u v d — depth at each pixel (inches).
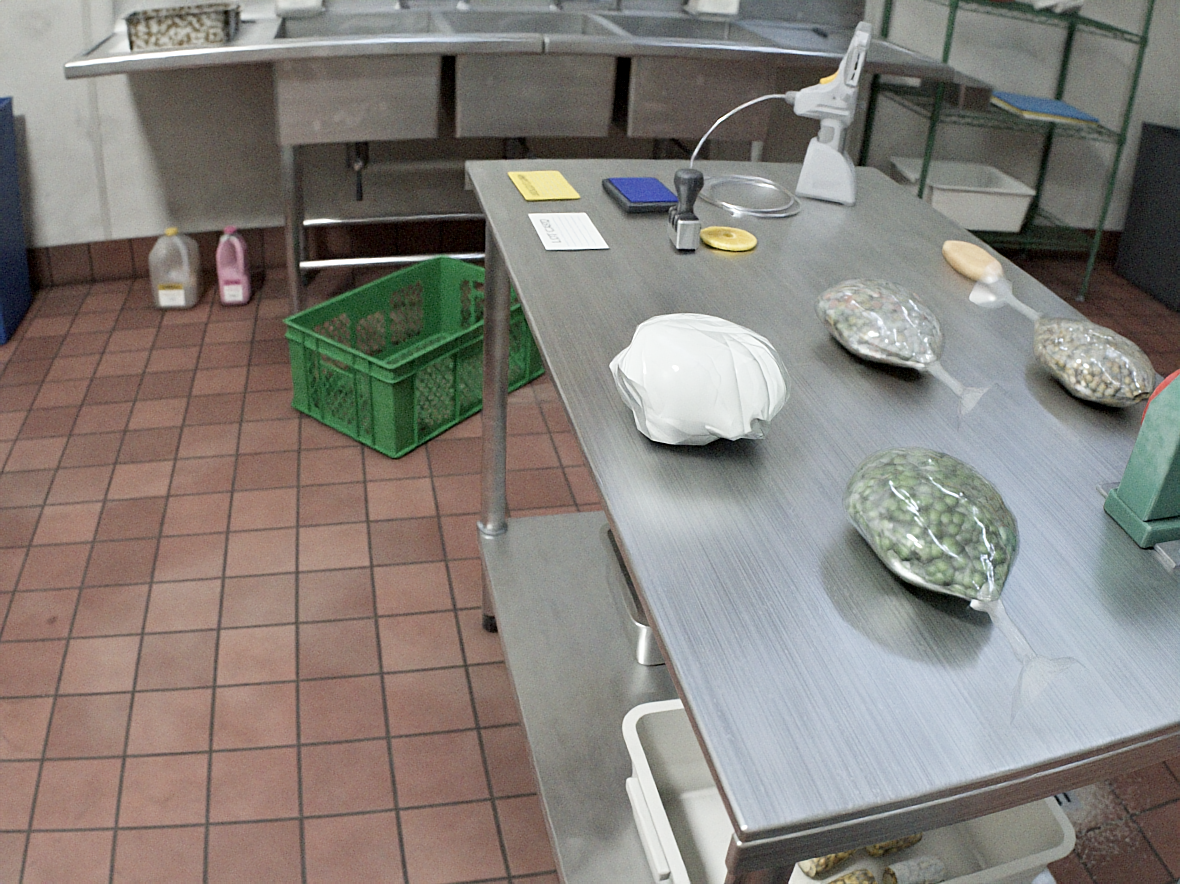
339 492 89.23
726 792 20.59
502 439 66.22
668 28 121.46
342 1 114.14
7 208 107.55
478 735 66.69
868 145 142.00
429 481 91.74
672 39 103.70
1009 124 146.18
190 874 54.51
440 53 97.21
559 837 49.15
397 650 72.98
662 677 59.55
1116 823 61.77
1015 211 137.24
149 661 69.20
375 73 99.48
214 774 61.30
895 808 20.71
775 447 32.45
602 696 57.90
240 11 101.11
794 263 46.82
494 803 61.89
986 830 48.33
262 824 58.47
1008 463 32.73
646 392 30.63
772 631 24.94
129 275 127.19
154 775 60.48
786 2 127.15
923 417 34.97
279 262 132.13
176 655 70.07
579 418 33.10
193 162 121.42
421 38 95.96
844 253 48.71
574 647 61.24
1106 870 58.36
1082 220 159.63
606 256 45.60
